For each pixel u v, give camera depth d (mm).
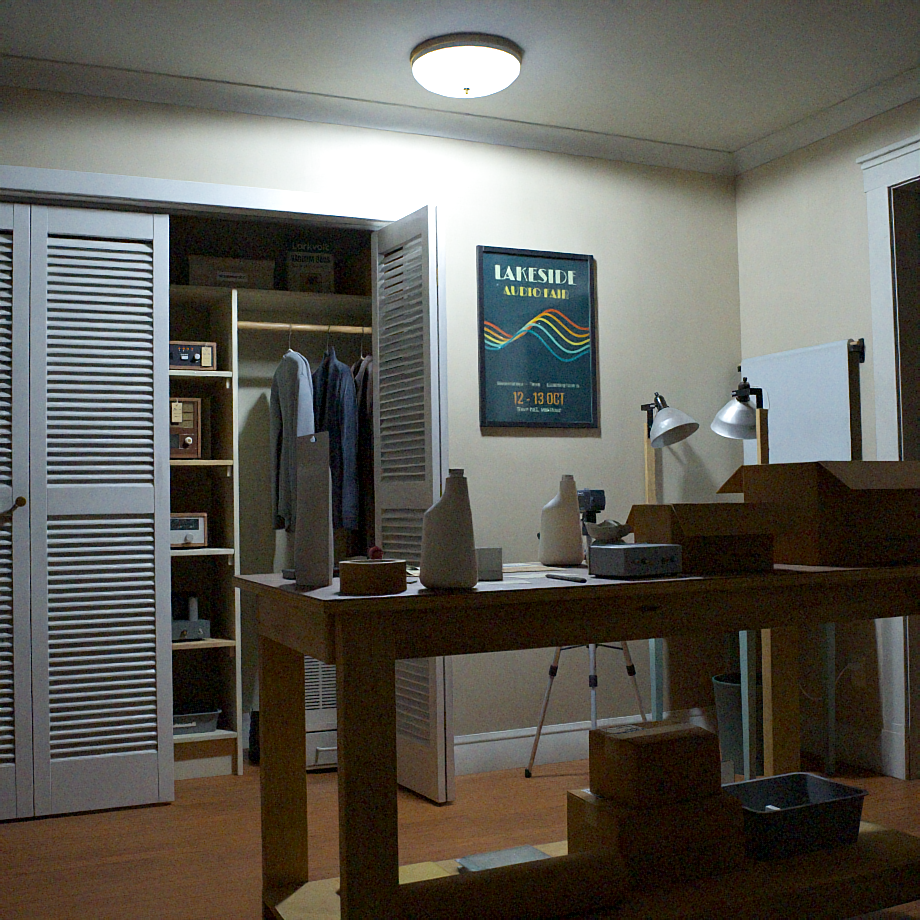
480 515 4045
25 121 3449
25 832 3290
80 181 3497
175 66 3505
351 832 1668
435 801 3606
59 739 3467
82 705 3494
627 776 2140
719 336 4524
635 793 2118
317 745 4008
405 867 2175
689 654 4397
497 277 4106
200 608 4402
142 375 3632
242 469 4497
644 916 1949
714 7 3144
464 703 3987
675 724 2299
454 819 3396
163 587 3613
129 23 3174
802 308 4222
